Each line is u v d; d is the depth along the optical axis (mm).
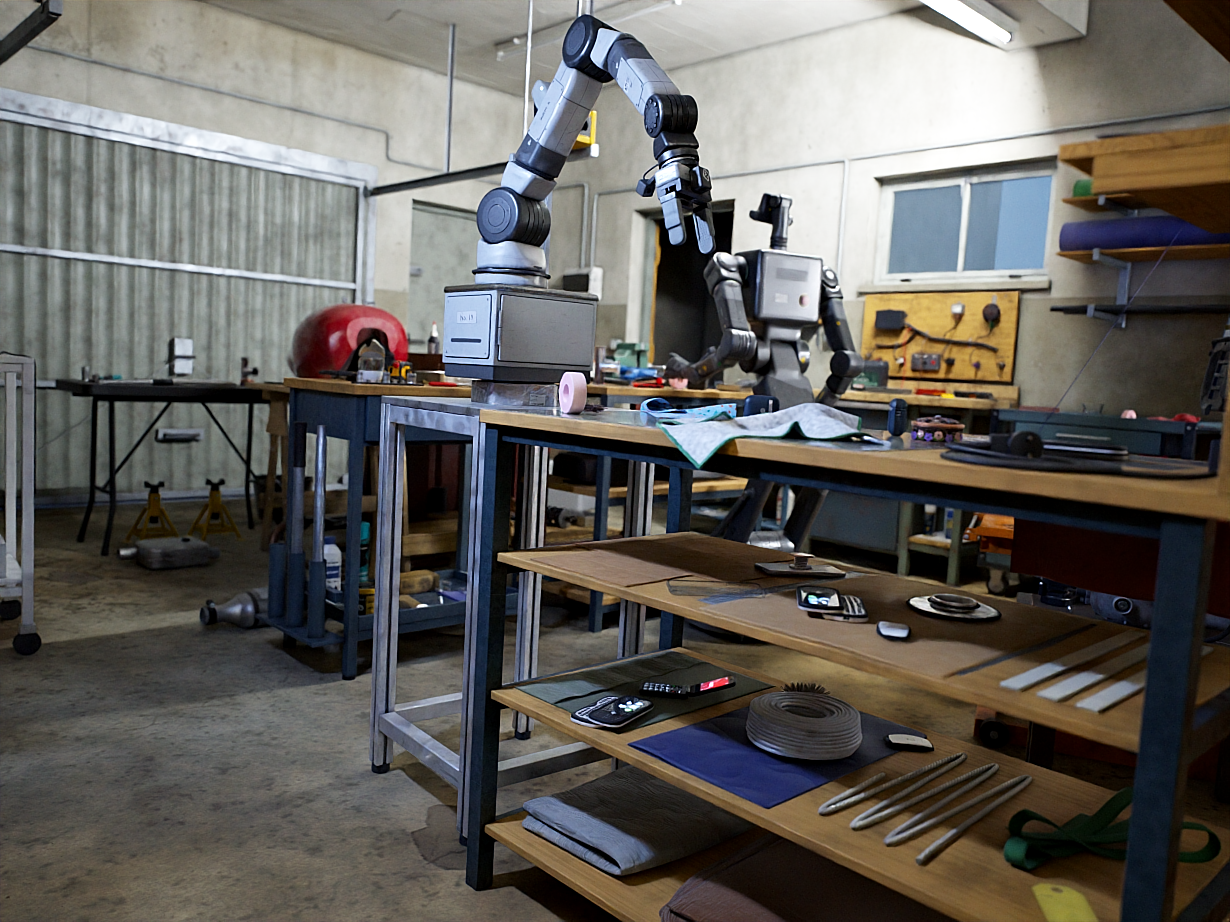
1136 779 903
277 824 1881
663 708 1609
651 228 6662
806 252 5573
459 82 6782
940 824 1241
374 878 1706
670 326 8517
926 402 4516
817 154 5504
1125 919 912
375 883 1690
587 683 1701
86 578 3744
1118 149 897
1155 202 1105
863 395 4758
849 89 5344
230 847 1784
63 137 5151
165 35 5438
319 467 2678
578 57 1810
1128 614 2069
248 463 4882
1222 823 2126
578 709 1580
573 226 7034
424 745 1957
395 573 2103
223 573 3956
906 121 5099
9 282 5050
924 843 1187
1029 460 1033
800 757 1393
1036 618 1369
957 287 4887
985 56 4783
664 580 1487
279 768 2134
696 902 1383
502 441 1618
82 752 2160
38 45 5023
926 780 1362
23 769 2058
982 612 1359
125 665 2759
